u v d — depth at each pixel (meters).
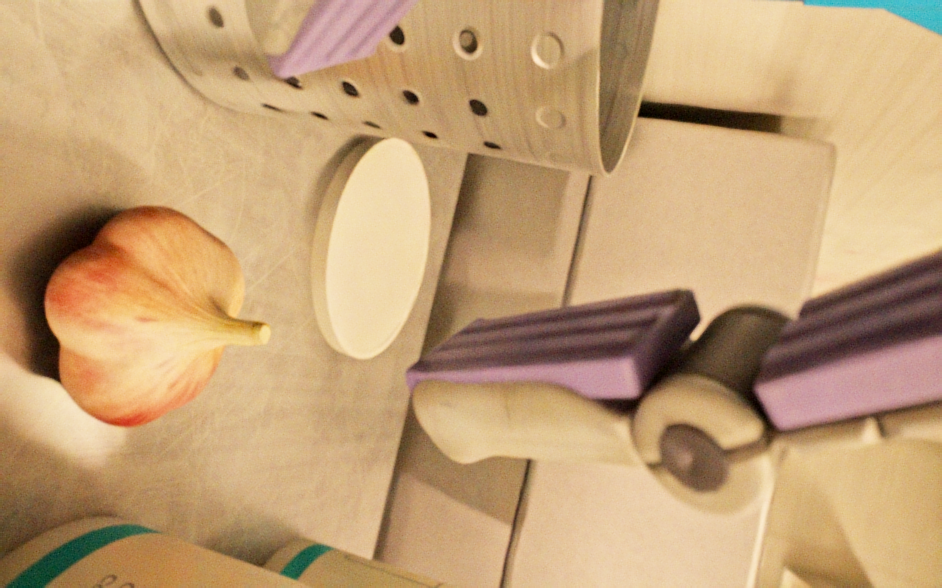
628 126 0.186
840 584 2.882
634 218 0.397
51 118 0.148
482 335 0.076
